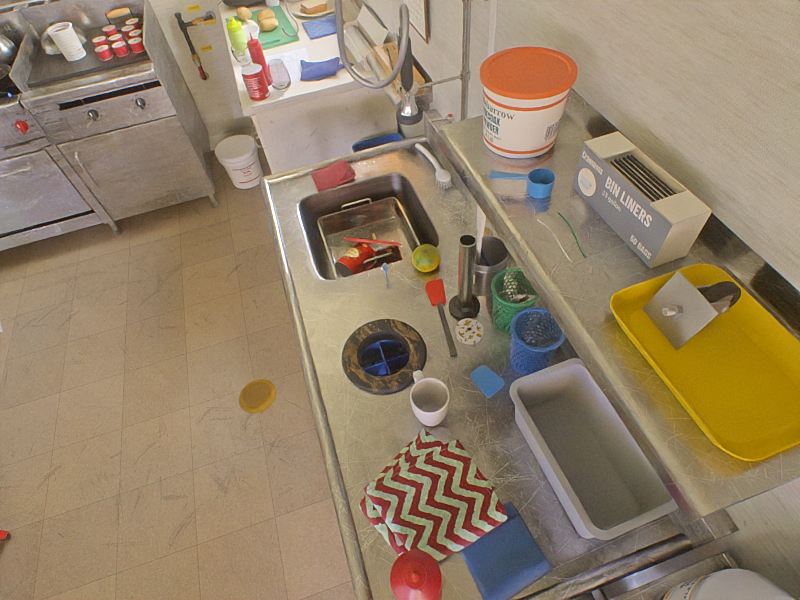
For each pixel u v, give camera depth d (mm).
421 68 1669
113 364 2312
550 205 758
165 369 2268
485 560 878
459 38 1288
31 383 2286
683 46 619
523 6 947
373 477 1000
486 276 1196
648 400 548
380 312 1260
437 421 1012
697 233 636
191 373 2242
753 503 748
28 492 1958
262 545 1759
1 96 2248
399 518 913
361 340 1196
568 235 715
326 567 1697
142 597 1688
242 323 2396
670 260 667
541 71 765
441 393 1040
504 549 885
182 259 2712
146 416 2125
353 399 1113
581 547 888
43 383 2280
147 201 2699
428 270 1306
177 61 2870
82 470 1996
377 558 907
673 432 524
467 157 851
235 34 2036
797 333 582
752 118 558
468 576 875
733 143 592
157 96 2303
